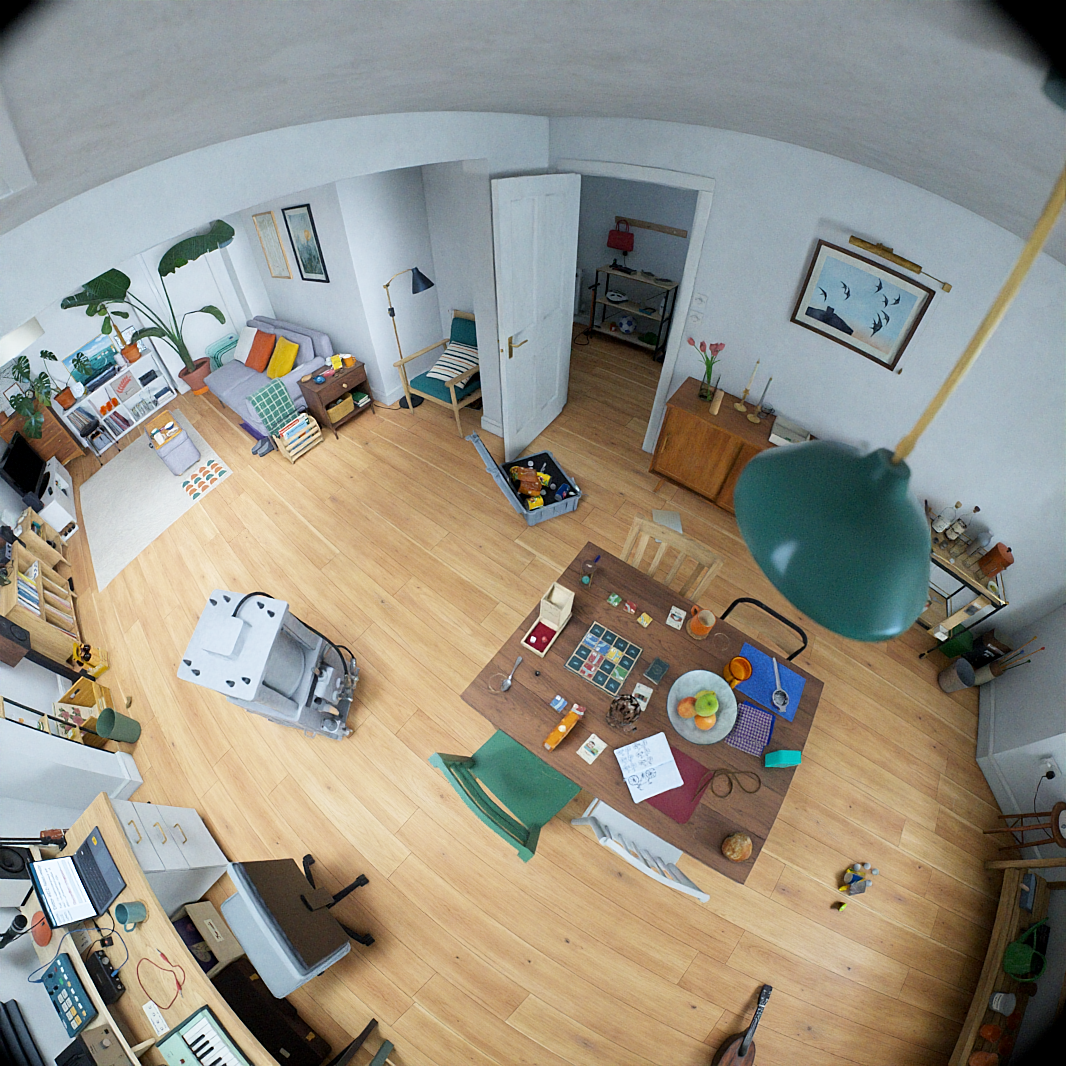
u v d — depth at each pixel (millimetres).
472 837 1615
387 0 212
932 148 381
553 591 1408
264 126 744
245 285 3992
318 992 1086
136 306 2991
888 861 1270
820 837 1442
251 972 1067
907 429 1635
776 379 2060
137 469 3369
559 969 1214
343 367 3111
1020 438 1133
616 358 4104
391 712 1993
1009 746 1252
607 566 1646
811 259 1458
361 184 2125
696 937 1248
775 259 1585
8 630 1344
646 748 1194
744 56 324
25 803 930
